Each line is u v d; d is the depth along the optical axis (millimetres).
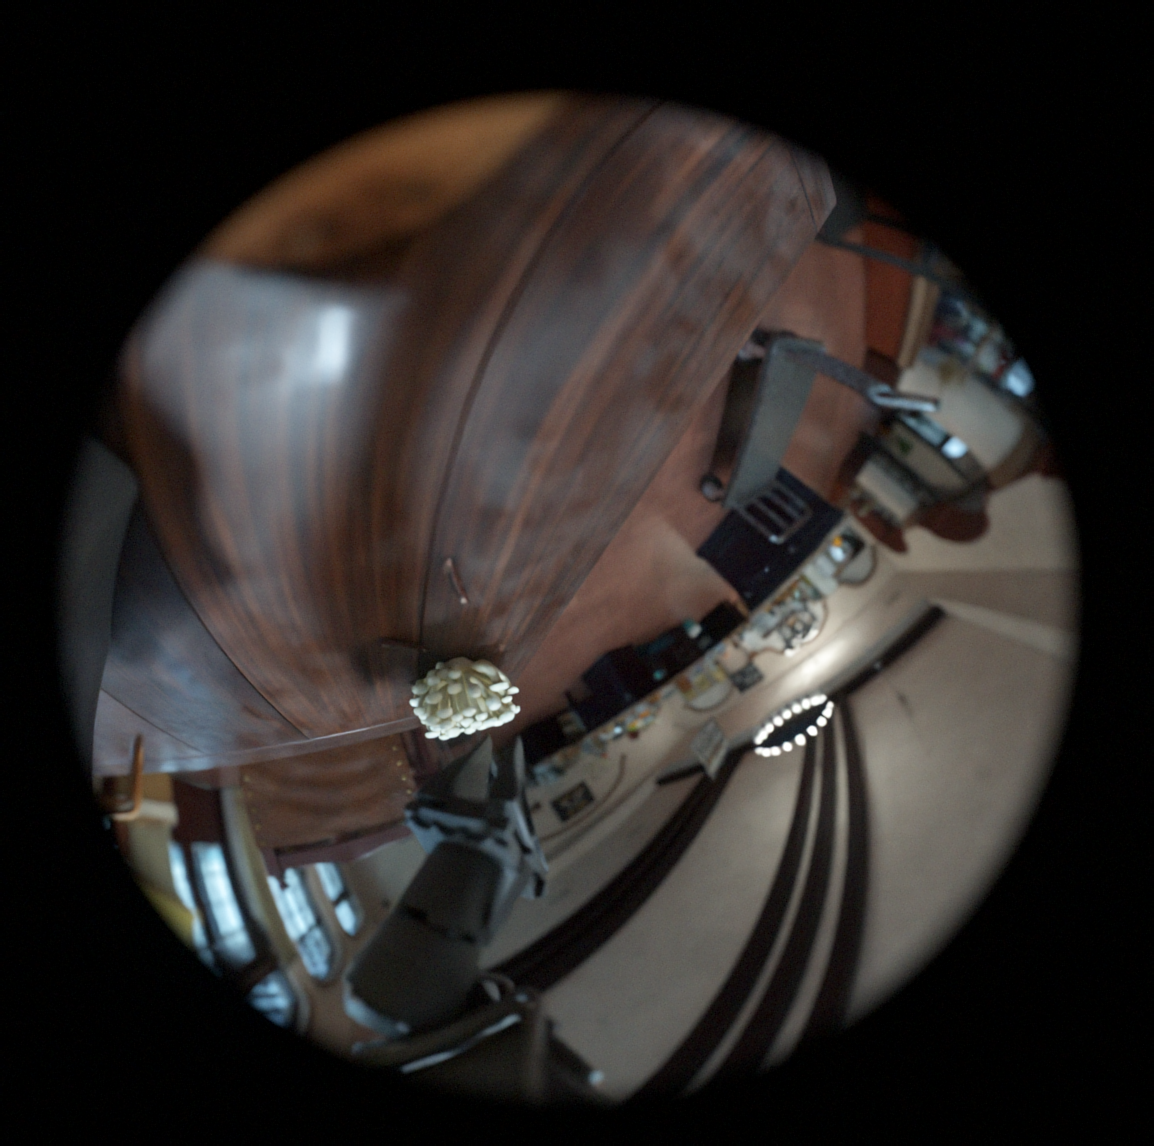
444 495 142
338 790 401
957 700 1065
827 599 6838
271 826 242
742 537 2207
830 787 2099
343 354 58
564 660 3052
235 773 1113
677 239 58
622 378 132
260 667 132
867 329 758
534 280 68
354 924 1888
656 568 2365
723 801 4315
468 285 60
